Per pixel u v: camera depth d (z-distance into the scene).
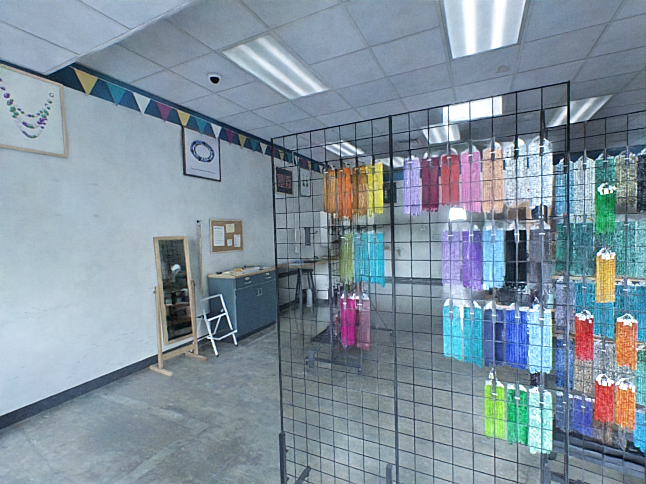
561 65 3.187
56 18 1.992
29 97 2.567
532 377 1.524
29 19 1.994
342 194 1.462
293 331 4.576
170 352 3.410
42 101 2.644
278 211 5.775
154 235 3.564
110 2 1.872
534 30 2.602
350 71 3.181
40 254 2.637
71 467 1.983
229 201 4.641
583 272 1.577
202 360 3.603
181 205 3.891
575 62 3.136
